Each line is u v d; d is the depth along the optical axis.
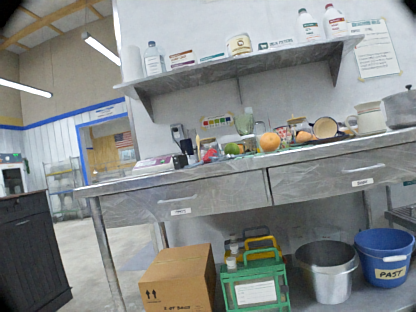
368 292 0.821
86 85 5.109
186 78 1.228
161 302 0.909
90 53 5.060
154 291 0.909
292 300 0.900
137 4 1.411
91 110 5.136
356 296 0.820
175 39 1.392
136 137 1.454
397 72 1.228
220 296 1.033
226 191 0.706
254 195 0.695
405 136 0.618
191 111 1.402
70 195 5.325
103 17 4.964
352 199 1.309
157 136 1.437
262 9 1.315
